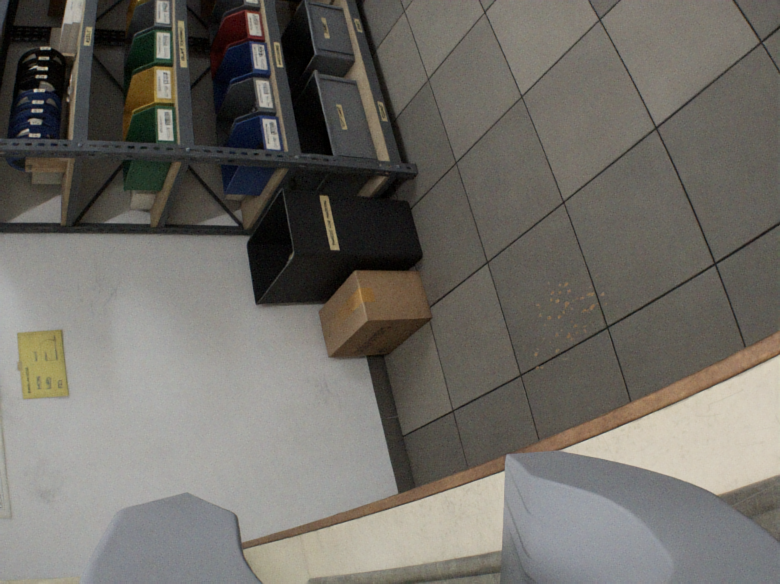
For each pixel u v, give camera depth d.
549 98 1.668
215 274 2.195
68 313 1.871
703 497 0.088
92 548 1.614
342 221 2.058
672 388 0.360
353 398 2.259
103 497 1.698
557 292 1.664
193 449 1.905
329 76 2.284
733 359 0.324
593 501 0.096
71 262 1.942
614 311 1.503
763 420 0.306
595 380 1.553
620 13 1.440
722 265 1.247
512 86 1.789
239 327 2.159
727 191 1.229
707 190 1.272
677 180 1.339
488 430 1.896
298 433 2.103
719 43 1.212
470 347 1.968
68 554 1.568
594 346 1.557
